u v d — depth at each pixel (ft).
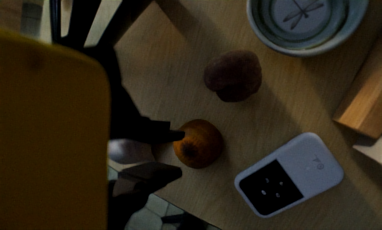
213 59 0.466
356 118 0.388
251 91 0.518
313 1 0.446
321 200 0.517
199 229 3.344
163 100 0.711
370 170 0.455
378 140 0.362
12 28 1.803
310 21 0.457
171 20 0.660
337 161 0.460
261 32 0.476
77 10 0.693
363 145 0.406
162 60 0.694
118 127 0.263
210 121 0.643
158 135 0.344
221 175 0.648
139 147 0.608
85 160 0.188
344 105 0.442
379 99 0.353
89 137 0.193
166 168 0.428
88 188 0.191
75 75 0.175
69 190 0.168
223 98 0.551
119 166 0.857
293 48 0.464
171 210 3.766
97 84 0.203
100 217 0.210
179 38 0.655
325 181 0.472
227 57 0.450
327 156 0.464
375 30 0.417
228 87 0.518
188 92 0.665
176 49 0.665
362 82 0.407
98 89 0.204
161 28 0.681
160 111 0.722
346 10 0.407
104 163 0.217
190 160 0.571
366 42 0.429
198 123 0.598
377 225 0.457
